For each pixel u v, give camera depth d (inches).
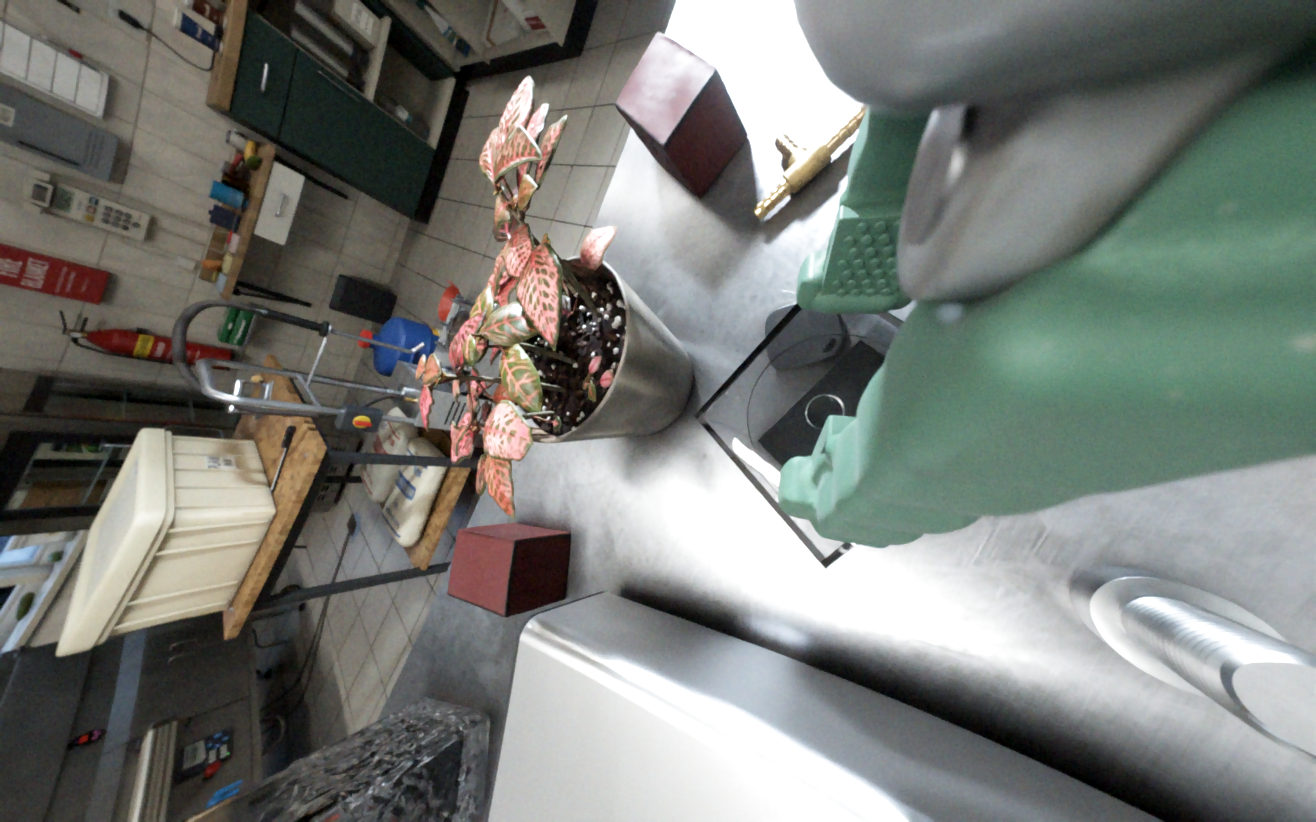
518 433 6.08
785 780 4.84
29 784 76.62
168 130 95.06
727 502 9.13
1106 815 4.89
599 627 7.83
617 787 6.09
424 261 114.69
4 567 116.12
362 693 87.83
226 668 96.03
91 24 87.85
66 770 79.03
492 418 6.52
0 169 87.42
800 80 10.07
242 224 95.78
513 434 6.11
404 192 109.65
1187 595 4.97
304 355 121.51
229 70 86.44
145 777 76.78
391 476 77.06
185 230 100.37
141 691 89.17
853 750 5.07
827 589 7.62
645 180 12.81
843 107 9.27
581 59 83.15
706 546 9.24
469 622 14.00
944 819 4.34
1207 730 5.32
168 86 93.63
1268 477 5.36
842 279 4.62
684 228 11.45
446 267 105.62
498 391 7.00
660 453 10.51
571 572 11.62
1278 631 5.19
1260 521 5.33
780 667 6.87
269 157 92.57
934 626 6.66
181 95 94.74
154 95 93.04
